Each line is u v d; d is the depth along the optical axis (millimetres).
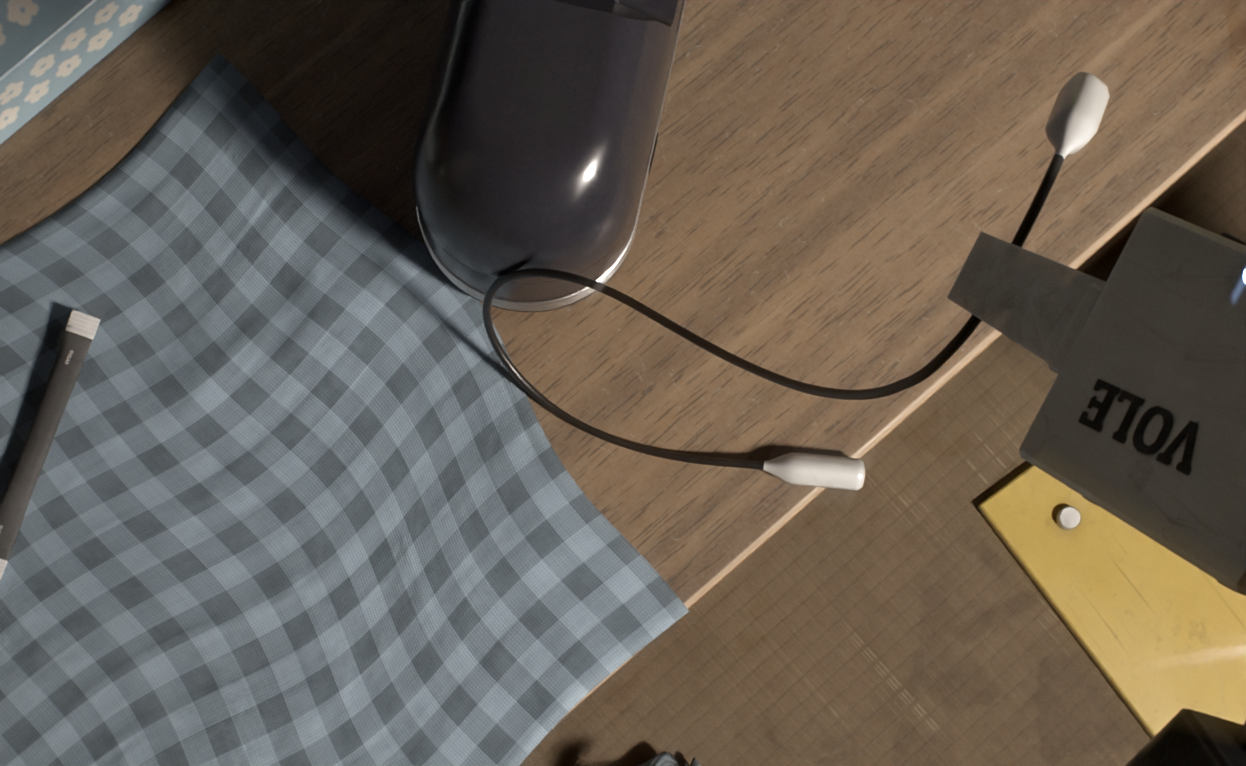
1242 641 1475
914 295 773
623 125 687
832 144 784
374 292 767
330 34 790
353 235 772
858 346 769
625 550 748
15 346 763
